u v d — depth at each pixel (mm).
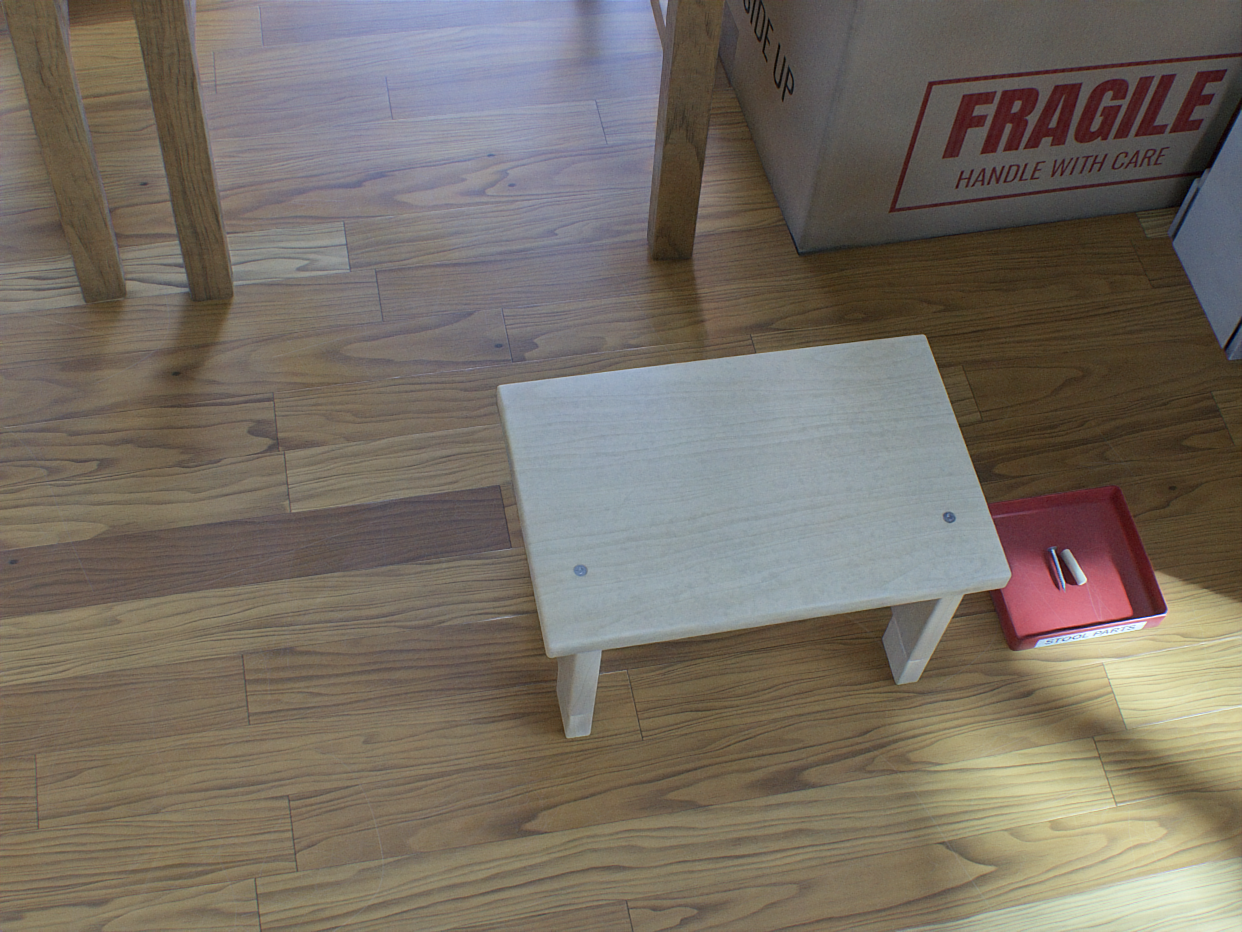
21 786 1115
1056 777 1179
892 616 1241
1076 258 1447
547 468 1077
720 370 1129
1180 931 1122
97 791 1118
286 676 1177
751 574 1046
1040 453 1331
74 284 1348
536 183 1443
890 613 1242
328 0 1549
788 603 1037
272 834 1113
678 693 1194
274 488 1259
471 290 1375
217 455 1271
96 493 1244
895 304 1401
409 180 1434
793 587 1044
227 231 1389
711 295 1391
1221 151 1359
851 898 1120
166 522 1236
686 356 1355
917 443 1110
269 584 1215
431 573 1230
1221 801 1178
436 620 1210
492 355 1341
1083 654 1235
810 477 1089
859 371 1138
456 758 1154
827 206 1370
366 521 1250
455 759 1153
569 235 1414
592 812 1140
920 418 1121
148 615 1193
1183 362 1394
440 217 1414
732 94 1520
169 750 1139
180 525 1235
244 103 1470
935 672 1218
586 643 1015
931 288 1414
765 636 1224
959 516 1081
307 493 1259
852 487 1087
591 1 1574
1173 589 1272
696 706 1189
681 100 1264
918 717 1197
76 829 1102
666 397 1114
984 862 1141
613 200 1439
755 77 1443
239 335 1333
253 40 1514
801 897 1118
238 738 1148
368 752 1151
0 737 1133
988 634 1238
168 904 1080
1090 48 1271
